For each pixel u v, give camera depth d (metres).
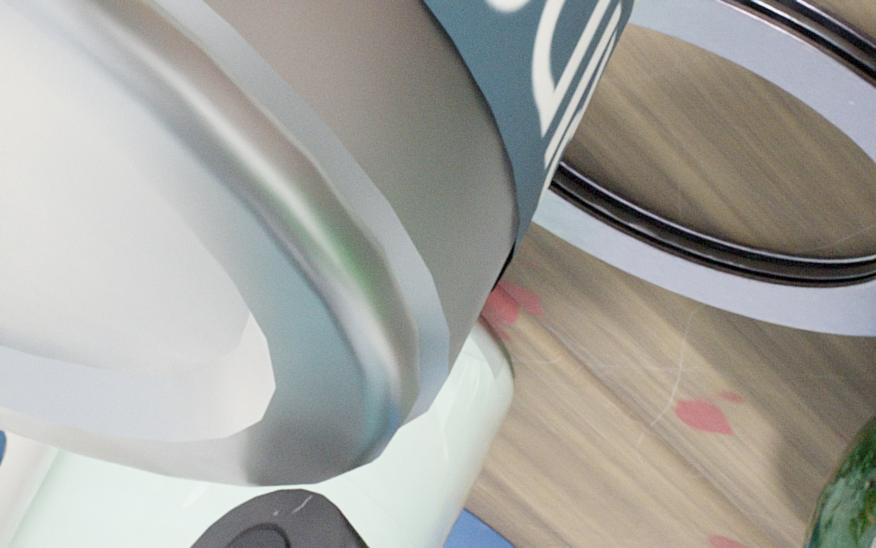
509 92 0.129
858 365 0.370
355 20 0.117
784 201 0.333
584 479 0.472
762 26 0.284
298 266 0.121
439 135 0.124
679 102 0.321
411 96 0.121
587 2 0.135
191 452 0.159
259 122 0.114
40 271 0.150
